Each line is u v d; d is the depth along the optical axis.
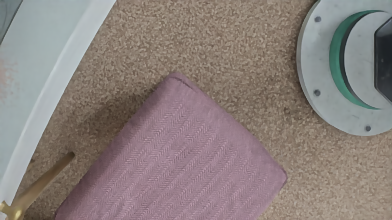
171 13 1.019
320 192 1.113
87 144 1.076
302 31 0.999
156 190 0.625
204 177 0.621
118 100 1.057
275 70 1.049
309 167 1.098
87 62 1.038
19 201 0.672
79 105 1.057
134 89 1.052
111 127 1.069
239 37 1.033
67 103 1.056
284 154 1.090
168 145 0.620
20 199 0.681
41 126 0.399
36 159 1.082
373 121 1.028
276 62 1.045
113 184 0.624
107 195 0.626
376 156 1.097
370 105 0.925
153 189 0.625
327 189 1.112
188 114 0.616
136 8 1.015
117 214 0.630
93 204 0.631
